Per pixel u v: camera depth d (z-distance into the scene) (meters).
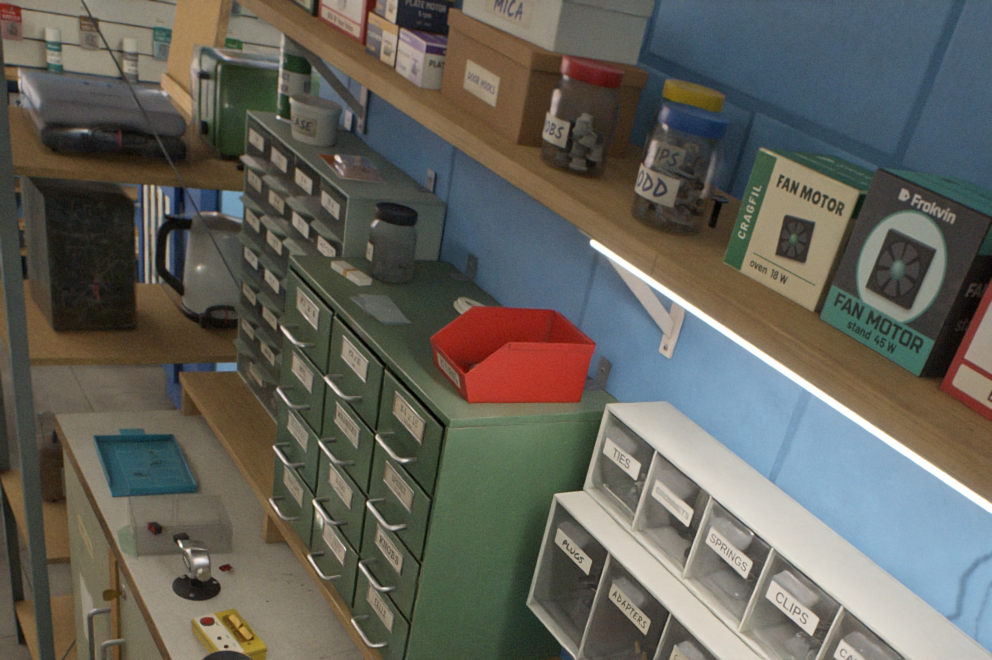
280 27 1.374
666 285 0.836
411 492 1.251
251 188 1.828
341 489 1.434
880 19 0.912
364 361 1.301
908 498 0.973
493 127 1.079
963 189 0.730
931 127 0.889
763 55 1.025
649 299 1.147
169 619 1.520
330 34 1.327
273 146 1.699
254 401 1.945
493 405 1.202
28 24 3.991
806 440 1.065
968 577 0.934
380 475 1.320
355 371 1.326
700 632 1.055
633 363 1.272
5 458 2.391
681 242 0.881
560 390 1.241
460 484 1.214
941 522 0.948
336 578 1.489
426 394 1.186
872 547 1.018
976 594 0.931
